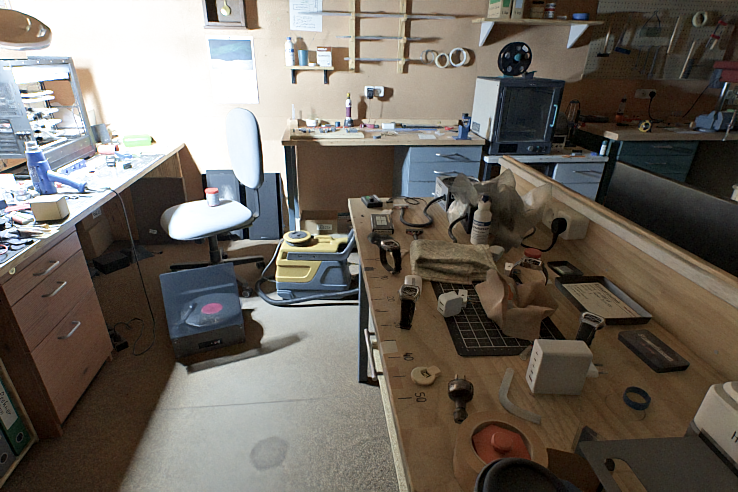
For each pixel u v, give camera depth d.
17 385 1.429
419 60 2.871
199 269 1.915
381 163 3.163
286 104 2.900
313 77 2.843
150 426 1.600
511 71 2.610
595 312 0.855
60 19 2.538
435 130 2.863
